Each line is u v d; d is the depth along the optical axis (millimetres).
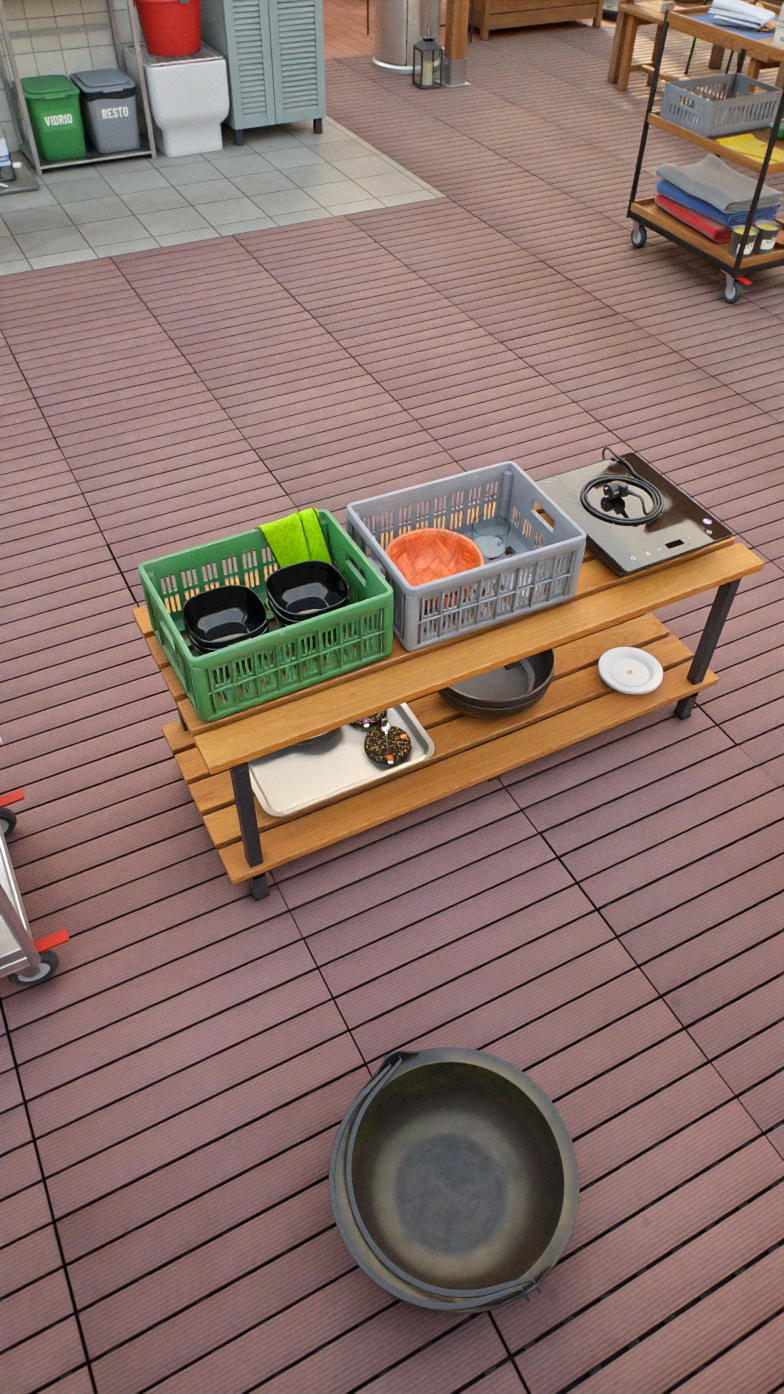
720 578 2032
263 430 3333
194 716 1736
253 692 1763
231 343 3772
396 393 3523
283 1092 1762
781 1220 1628
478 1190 1648
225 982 1910
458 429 3358
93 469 3151
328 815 2039
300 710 1750
